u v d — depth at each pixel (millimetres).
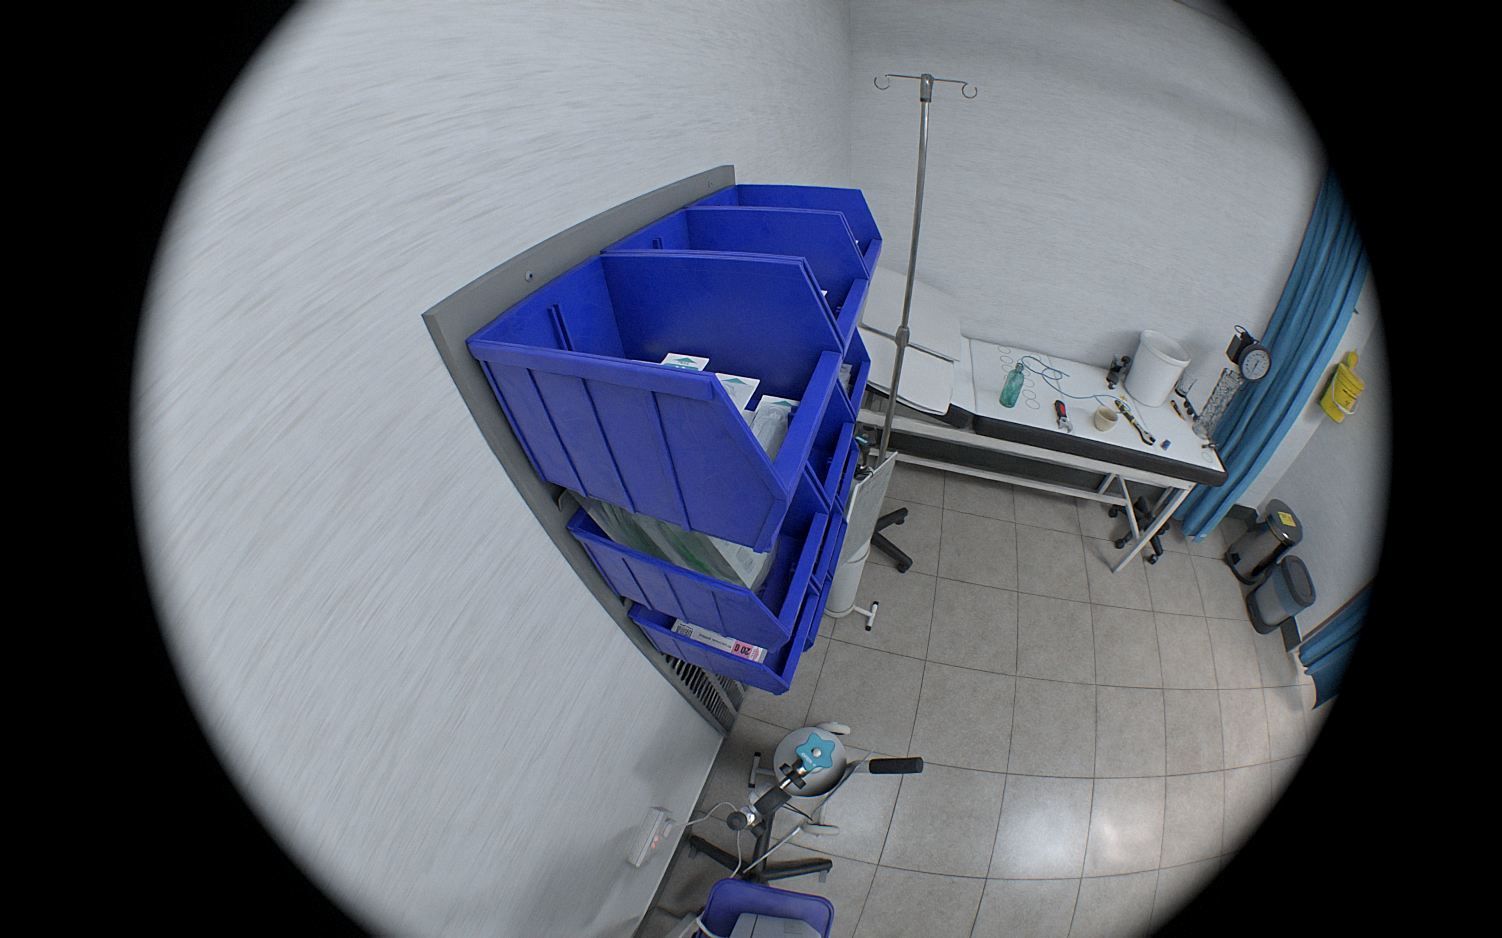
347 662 164
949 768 1108
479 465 272
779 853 955
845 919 758
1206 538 1552
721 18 403
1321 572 825
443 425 236
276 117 77
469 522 268
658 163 393
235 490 103
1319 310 656
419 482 222
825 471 546
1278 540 1068
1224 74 544
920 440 2192
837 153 1178
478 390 241
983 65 996
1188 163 847
